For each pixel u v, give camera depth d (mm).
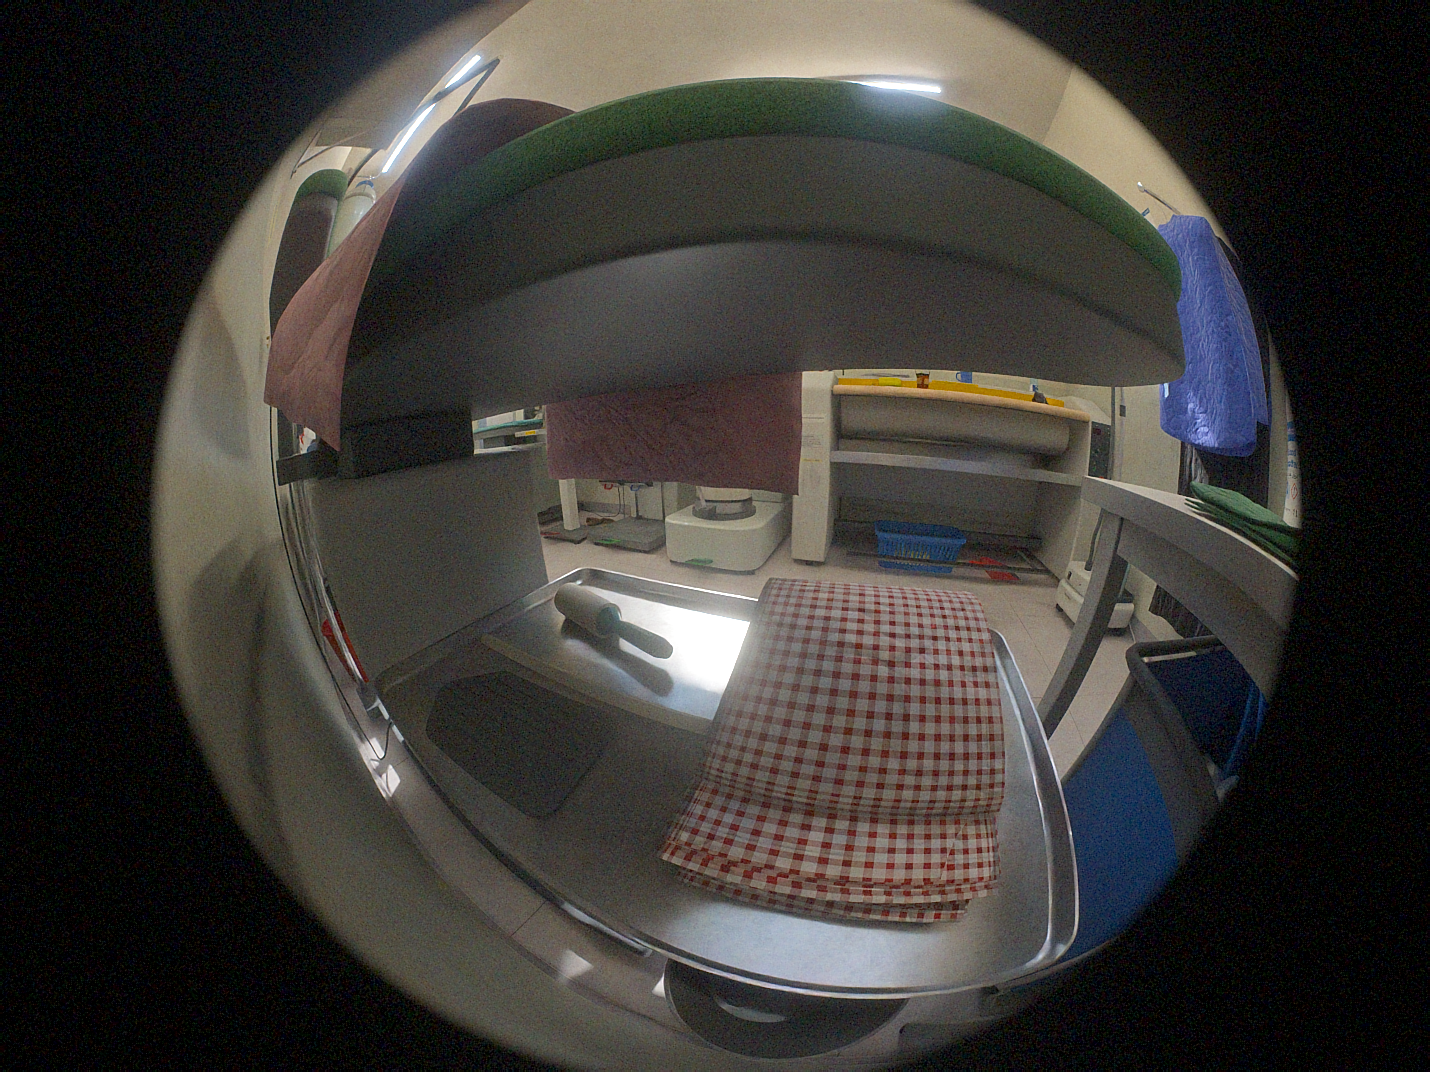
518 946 184
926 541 1732
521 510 514
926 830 129
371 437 311
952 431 1612
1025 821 133
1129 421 894
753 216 78
